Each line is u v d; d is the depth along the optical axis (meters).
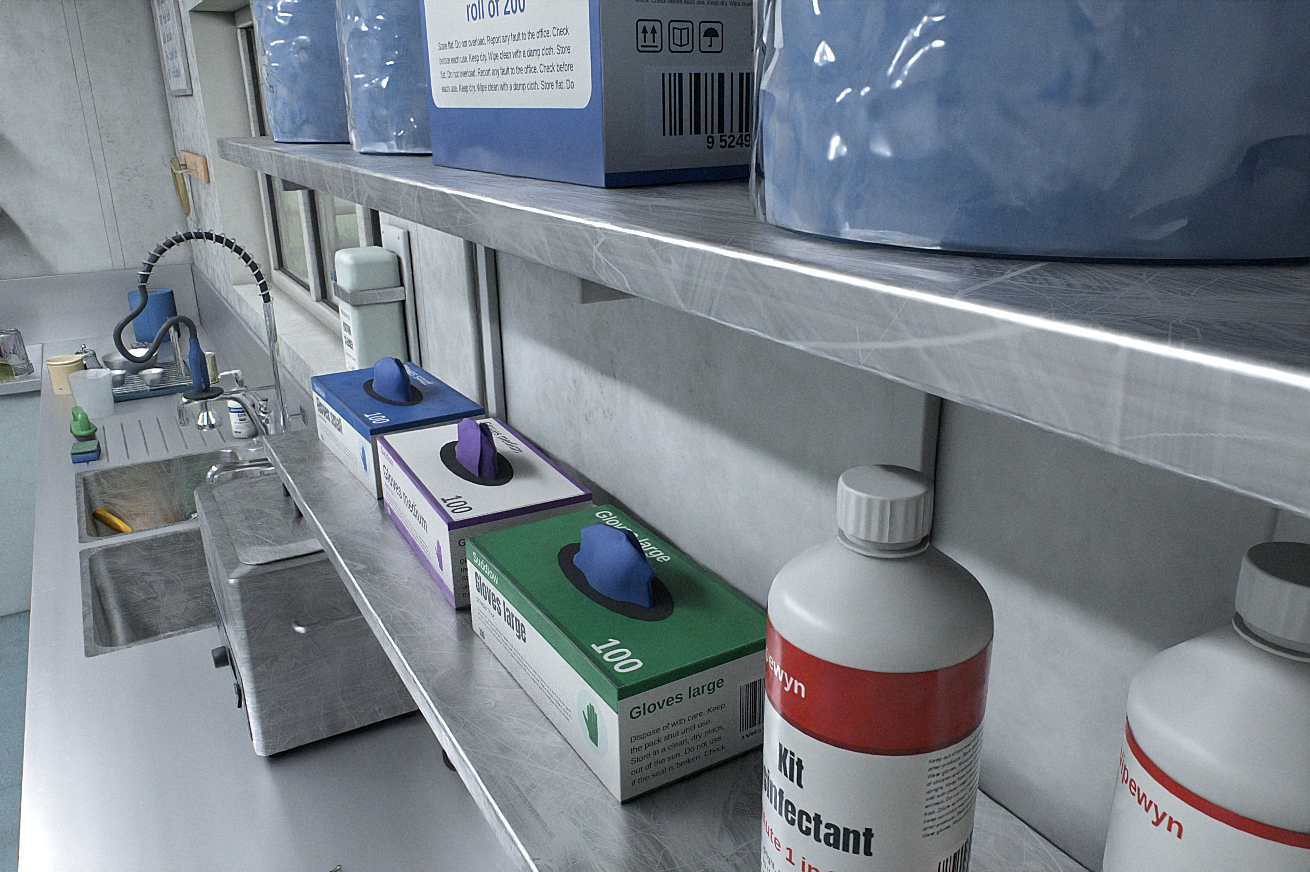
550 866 0.514
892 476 0.373
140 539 2.249
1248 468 0.147
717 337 0.752
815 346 0.232
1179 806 0.305
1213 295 0.187
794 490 0.700
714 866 0.512
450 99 0.537
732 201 0.362
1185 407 0.154
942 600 0.358
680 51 0.420
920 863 0.376
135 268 4.218
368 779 1.445
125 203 4.134
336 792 1.419
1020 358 0.181
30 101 3.878
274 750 1.475
